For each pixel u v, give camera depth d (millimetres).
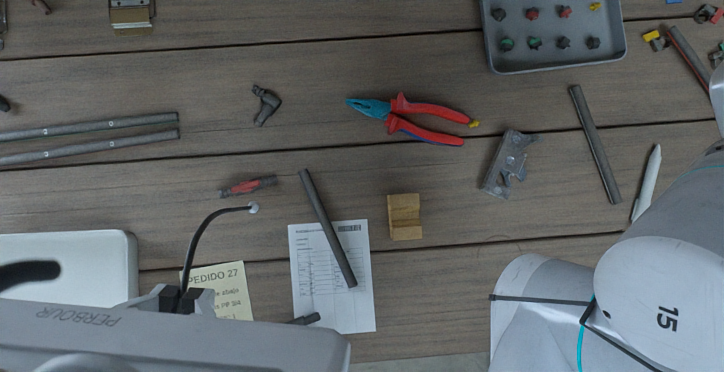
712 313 268
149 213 744
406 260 756
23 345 205
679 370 304
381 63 766
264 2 763
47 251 734
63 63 748
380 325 750
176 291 280
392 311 752
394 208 721
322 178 756
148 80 752
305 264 750
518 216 765
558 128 775
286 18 764
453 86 769
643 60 782
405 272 755
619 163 774
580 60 775
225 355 211
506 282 447
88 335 216
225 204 749
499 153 746
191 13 758
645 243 288
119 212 743
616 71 780
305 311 747
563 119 773
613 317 323
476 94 770
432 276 756
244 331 230
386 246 755
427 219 759
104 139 746
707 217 291
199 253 745
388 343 750
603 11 779
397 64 767
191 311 275
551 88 775
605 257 313
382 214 757
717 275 261
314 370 207
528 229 765
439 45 771
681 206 309
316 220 753
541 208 767
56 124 744
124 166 746
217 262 746
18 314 226
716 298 264
